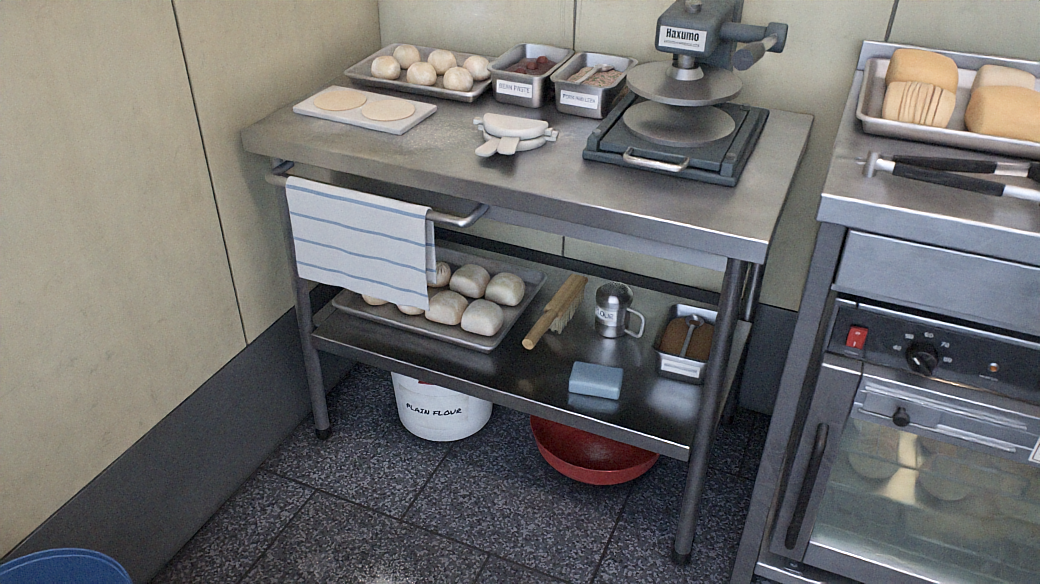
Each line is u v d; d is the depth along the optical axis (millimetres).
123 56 1204
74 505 1319
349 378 2021
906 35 1401
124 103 1225
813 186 1601
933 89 1161
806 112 1534
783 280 1731
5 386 1151
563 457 1802
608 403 1510
